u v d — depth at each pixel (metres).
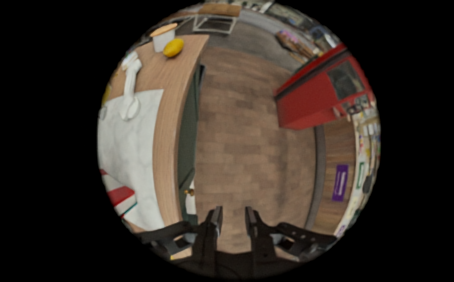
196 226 0.062
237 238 0.943
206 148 1.026
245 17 2.068
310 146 1.557
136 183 0.109
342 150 1.036
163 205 0.123
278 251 1.071
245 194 1.080
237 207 1.026
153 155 0.134
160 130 0.143
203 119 1.056
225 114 1.142
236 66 1.304
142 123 0.131
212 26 1.361
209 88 1.124
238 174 1.091
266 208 1.134
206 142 1.034
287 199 1.256
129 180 0.103
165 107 0.150
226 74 1.228
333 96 0.580
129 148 0.114
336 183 1.026
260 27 2.025
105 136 0.076
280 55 1.798
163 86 0.151
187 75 0.170
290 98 1.137
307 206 1.397
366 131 1.228
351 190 0.681
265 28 2.130
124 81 0.106
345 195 0.765
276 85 1.493
